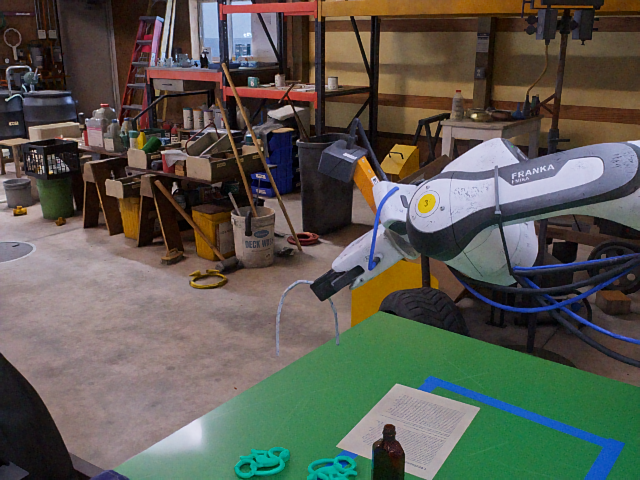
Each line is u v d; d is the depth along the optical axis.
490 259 0.729
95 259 4.609
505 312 3.729
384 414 1.446
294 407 1.474
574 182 0.622
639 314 3.699
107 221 5.125
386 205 0.819
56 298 3.928
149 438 2.566
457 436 1.366
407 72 7.401
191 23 9.043
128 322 3.601
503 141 0.788
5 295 3.972
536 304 2.965
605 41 6.093
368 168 0.888
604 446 1.331
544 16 2.553
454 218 0.685
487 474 1.248
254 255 4.401
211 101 8.805
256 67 7.724
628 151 0.605
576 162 0.629
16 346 3.322
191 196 4.816
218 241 4.545
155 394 2.881
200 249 4.632
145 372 3.069
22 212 5.723
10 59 8.822
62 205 5.588
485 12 5.270
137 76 9.056
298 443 1.344
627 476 1.240
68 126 6.292
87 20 9.792
